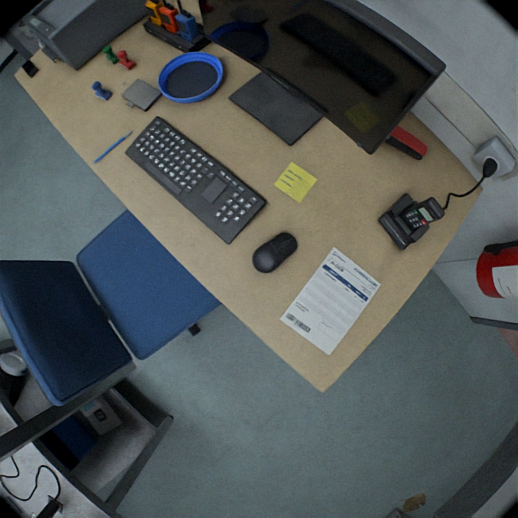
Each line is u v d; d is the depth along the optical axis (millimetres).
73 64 700
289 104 723
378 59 368
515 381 1420
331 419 1420
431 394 1423
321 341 707
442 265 1329
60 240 1463
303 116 721
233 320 1445
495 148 526
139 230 991
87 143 732
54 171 1483
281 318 709
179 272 998
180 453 1410
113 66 745
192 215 721
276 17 426
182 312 987
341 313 710
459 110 574
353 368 1433
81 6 574
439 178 726
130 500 1388
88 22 599
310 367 705
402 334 1440
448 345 1436
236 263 716
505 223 742
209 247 718
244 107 723
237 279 714
